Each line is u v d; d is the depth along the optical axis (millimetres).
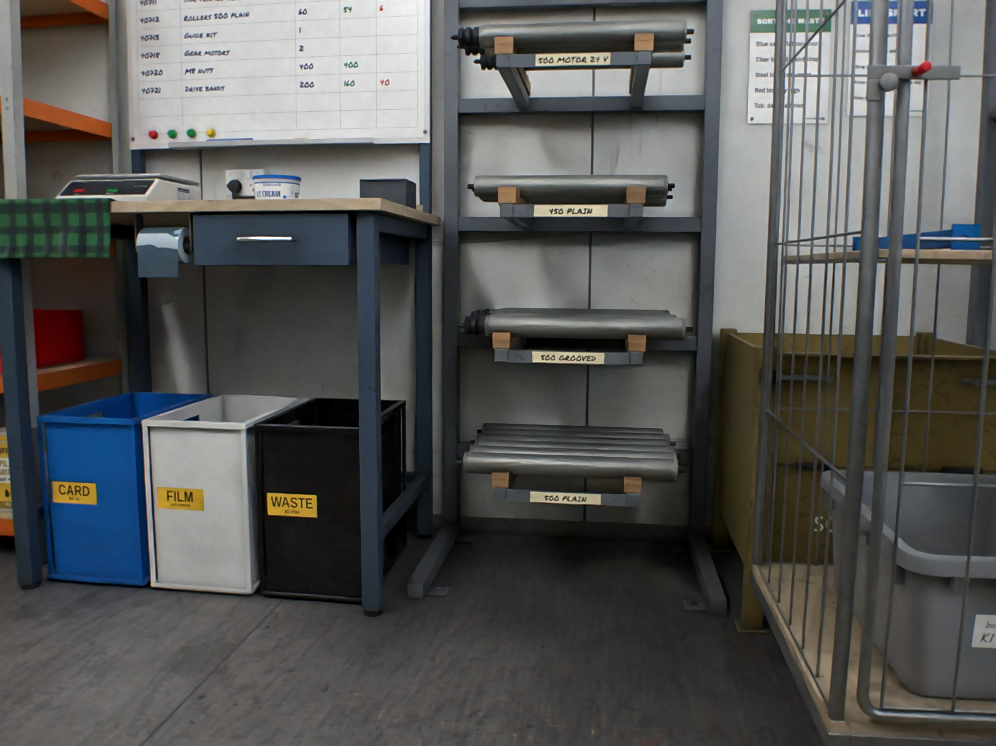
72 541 1958
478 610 1849
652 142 2200
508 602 1895
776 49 1537
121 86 2379
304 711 1412
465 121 2260
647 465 1820
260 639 1688
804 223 2174
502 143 2254
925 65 904
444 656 1625
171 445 1890
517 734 1349
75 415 2043
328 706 1430
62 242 1768
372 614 1807
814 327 2204
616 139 2212
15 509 1898
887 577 1212
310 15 2225
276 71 2256
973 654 1101
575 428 2203
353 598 1864
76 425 1917
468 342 2279
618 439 2051
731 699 1461
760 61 2134
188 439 1882
